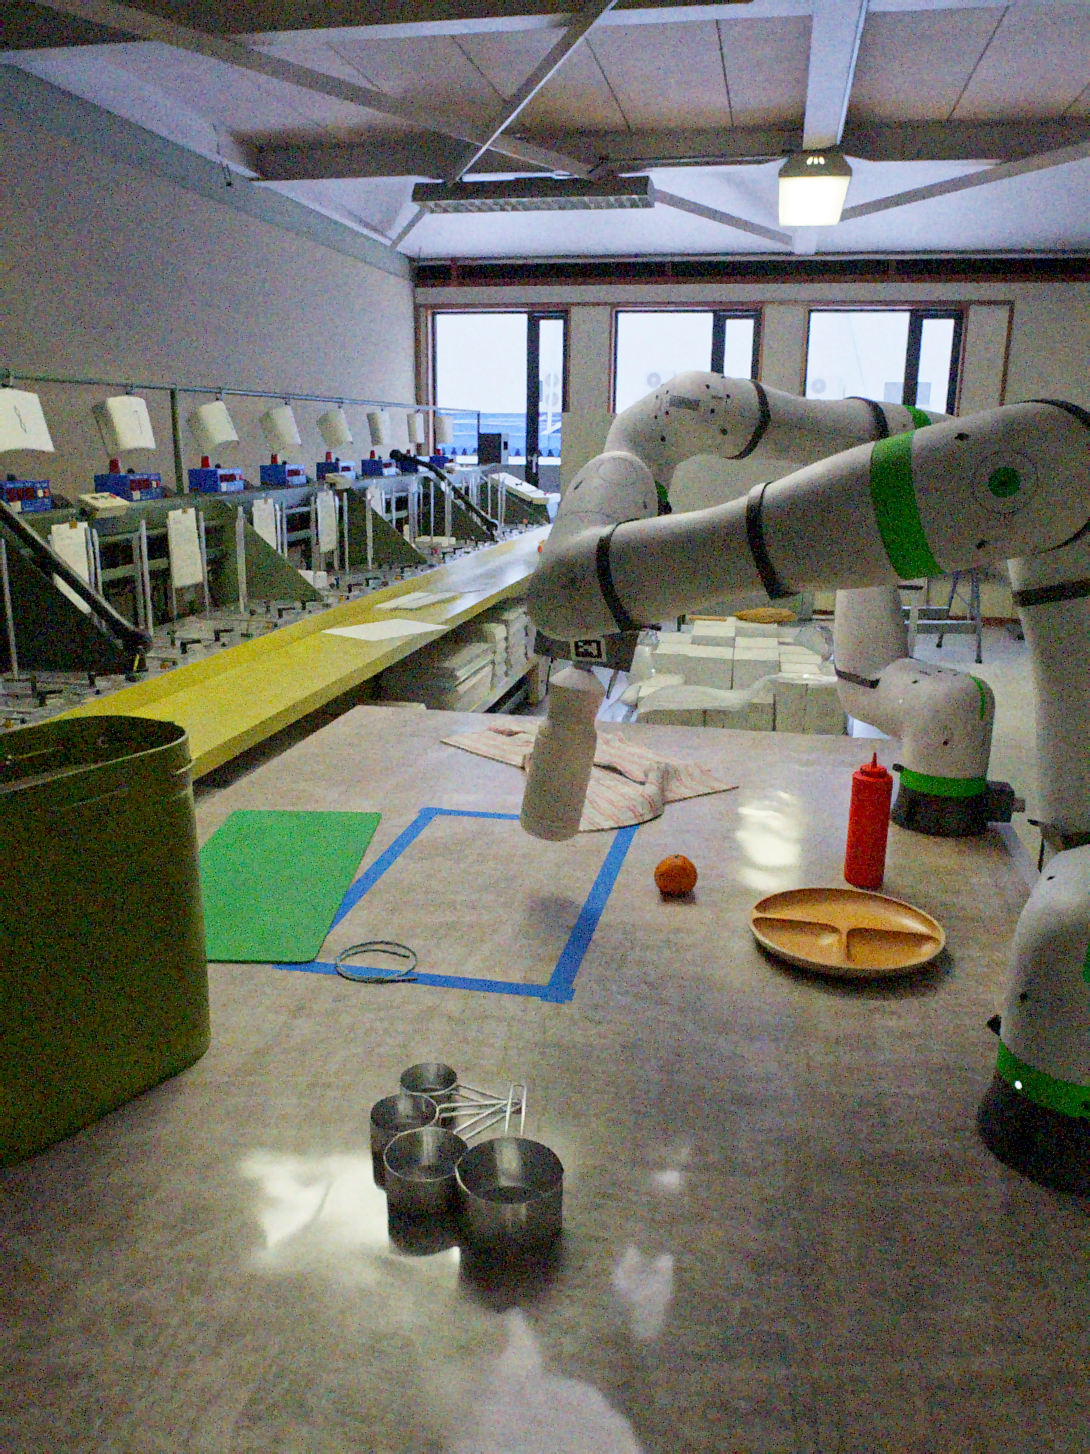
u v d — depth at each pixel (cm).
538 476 959.1
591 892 153.2
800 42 449.7
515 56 472.5
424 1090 106.4
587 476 118.5
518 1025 118.5
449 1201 89.4
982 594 898.4
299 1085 107.0
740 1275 83.3
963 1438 69.6
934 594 905.9
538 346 930.5
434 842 171.2
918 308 862.8
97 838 96.4
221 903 147.0
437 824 179.0
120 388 522.4
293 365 706.5
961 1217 89.8
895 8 361.7
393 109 467.2
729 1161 96.6
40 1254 84.2
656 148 591.8
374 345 844.1
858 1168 95.8
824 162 539.2
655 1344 76.8
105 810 96.8
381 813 183.8
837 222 654.7
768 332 881.3
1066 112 537.7
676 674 497.8
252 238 640.8
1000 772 502.3
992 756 527.6
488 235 829.5
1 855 88.7
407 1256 84.8
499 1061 111.7
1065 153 523.1
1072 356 842.1
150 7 404.1
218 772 276.4
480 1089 106.8
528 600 113.0
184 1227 87.5
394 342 887.0
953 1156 97.5
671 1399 72.4
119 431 368.7
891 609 185.4
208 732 255.5
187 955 107.0
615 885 155.8
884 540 91.7
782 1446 69.0
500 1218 84.1
